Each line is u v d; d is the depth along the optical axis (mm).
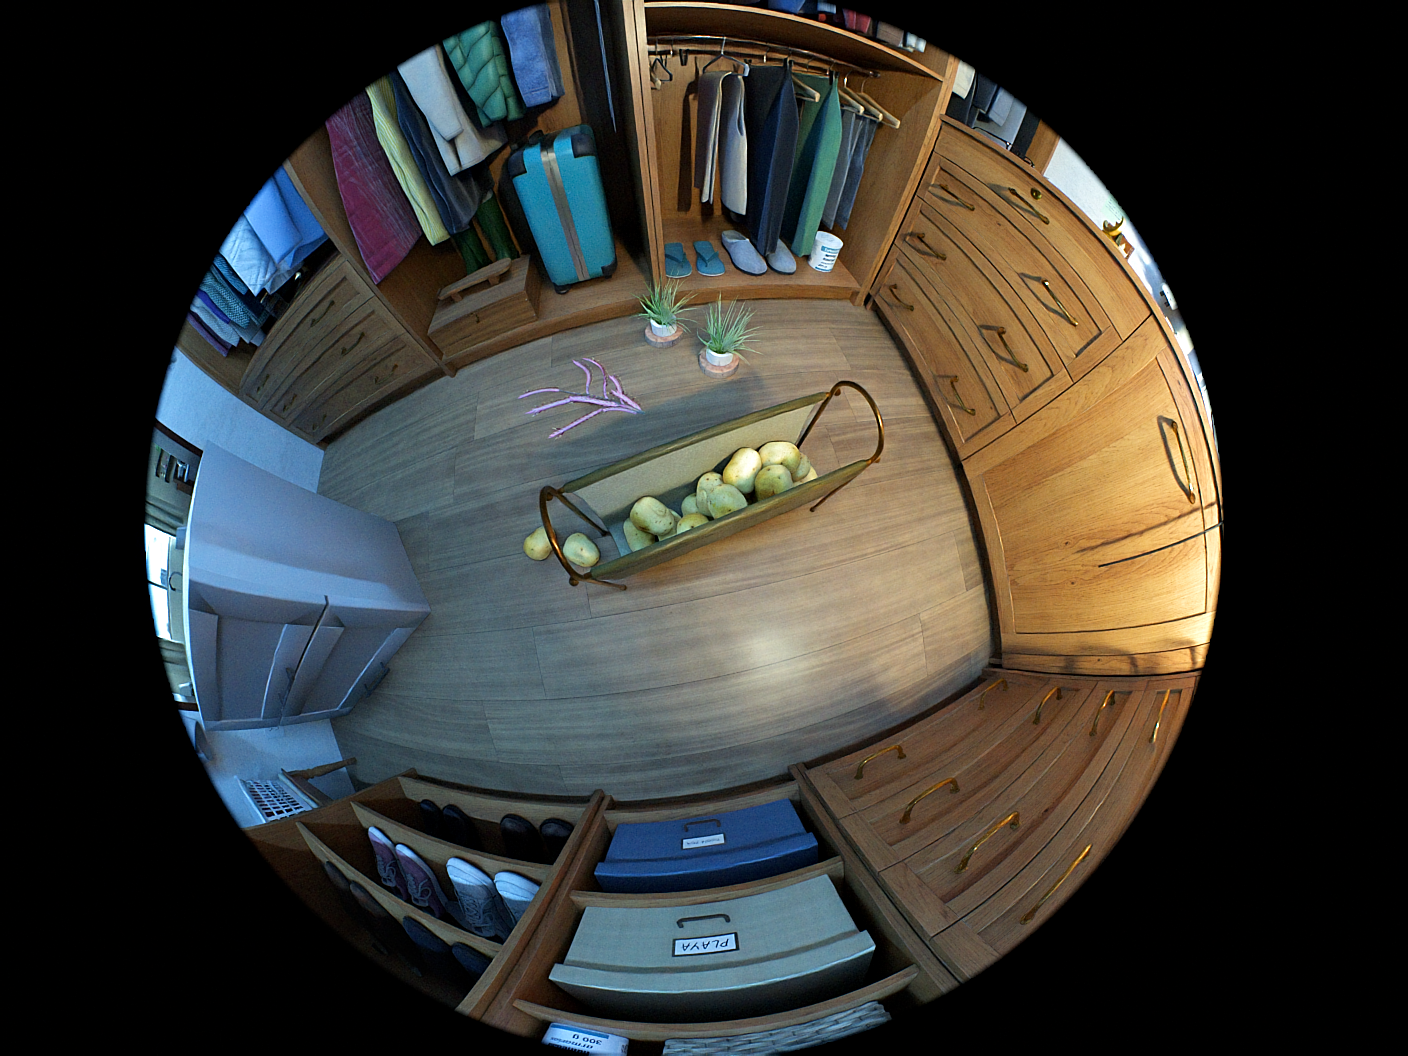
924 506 812
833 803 434
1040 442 450
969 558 772
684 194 897
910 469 838
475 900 241
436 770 650
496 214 703
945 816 257
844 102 329
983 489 683
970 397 656
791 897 252
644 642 753
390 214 332
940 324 665
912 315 765
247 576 194
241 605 169
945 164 276
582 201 567
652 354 935
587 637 757
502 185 644
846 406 885
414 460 884
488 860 325
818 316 974
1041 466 462
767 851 387
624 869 379
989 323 487
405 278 584
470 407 918
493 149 378
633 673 736
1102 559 288
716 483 647
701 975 114
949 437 838
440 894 254
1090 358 222
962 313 558
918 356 809
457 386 944
